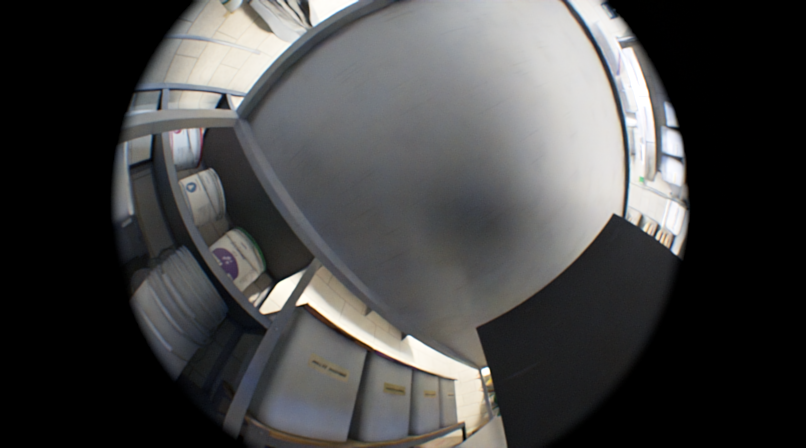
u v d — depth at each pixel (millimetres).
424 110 263
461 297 411
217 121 173
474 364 667
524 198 312
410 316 441
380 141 283
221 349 193
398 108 263
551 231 341
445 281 387
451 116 265
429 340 471
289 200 311
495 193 310
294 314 388
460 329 481
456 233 340
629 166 215
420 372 594
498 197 313
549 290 150
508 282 398
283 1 253
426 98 255
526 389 60
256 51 497
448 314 440
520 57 204
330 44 212
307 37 179
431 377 619
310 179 306
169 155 115
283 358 228
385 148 287
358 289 362
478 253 358
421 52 223
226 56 334
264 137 274
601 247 116
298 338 306
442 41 211
